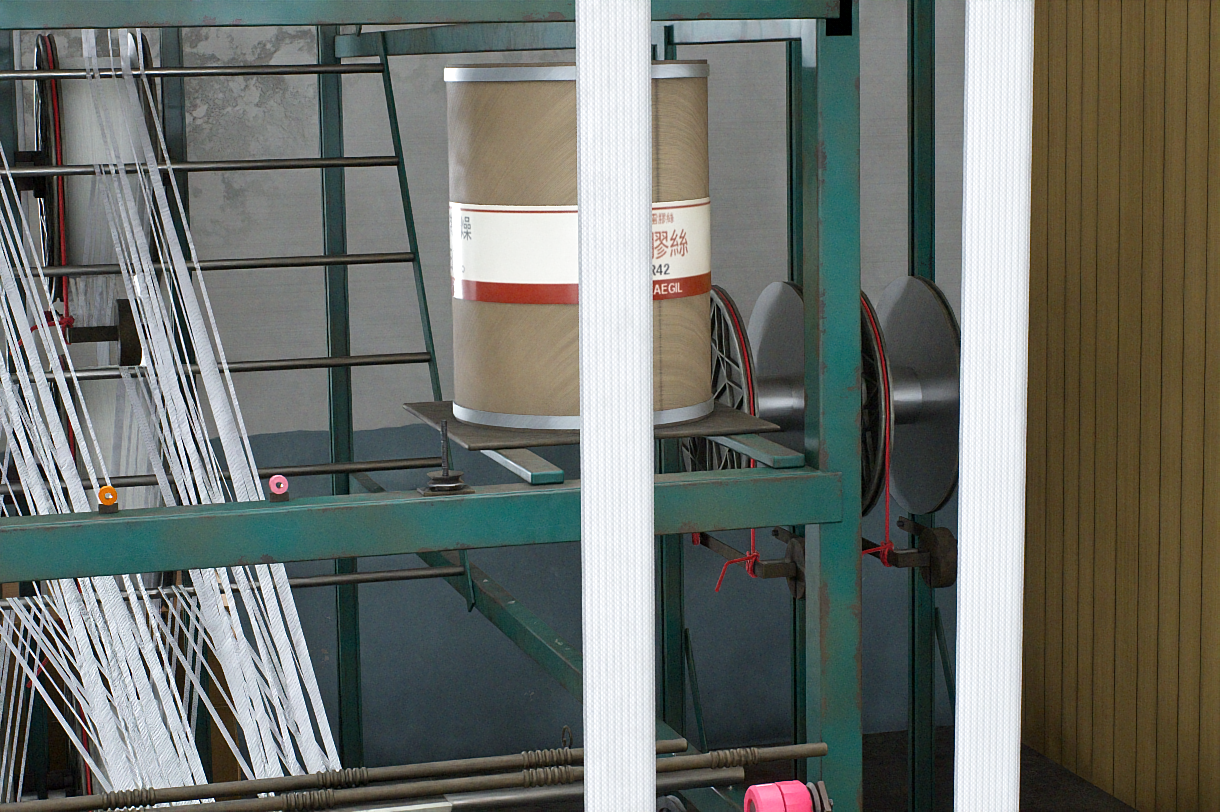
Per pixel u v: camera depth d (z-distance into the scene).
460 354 2.348
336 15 1.983
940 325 4.580
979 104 0.828
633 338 0.807
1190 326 5.640
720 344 4.542
